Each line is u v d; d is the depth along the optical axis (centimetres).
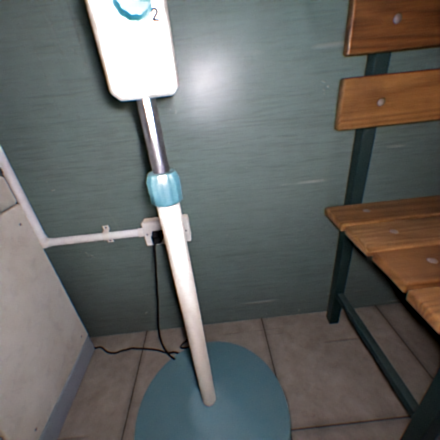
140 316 82.6
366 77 46.4
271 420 57.6
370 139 53.8
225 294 80.1
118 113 53.5
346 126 50.3
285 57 50.4
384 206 58.1
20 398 51.4
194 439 54.8
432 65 52.5
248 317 85.8
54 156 57.0
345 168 62.3
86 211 63.8
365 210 56.9
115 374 73.6
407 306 84.9
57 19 45.6
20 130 54.0
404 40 43.9
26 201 60.2
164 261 72.6
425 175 64.4
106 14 22.0
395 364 68.7
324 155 60.4
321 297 83.2
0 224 51.1
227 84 52.1
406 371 66.9
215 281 77.3
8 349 49.8
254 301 82.3
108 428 61.8
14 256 53.7
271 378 66.2
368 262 77.1
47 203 62.2
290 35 48.7
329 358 71.9
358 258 76.2
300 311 85.8
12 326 51.3
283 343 77.3
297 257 74.7
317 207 67.0
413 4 41.5
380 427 57.0
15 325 52.1
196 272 75.2
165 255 71.6
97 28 22.6
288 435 55.5
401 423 57.3
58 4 44.6
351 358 71.3
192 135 56.5
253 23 47.5
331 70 51.9
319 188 64.4
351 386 65.0
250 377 66.1
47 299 62.2
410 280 37.3
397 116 49.9
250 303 82.7
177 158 58.7
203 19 46.8
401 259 41.6
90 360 78.3
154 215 65.4
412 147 60.7
